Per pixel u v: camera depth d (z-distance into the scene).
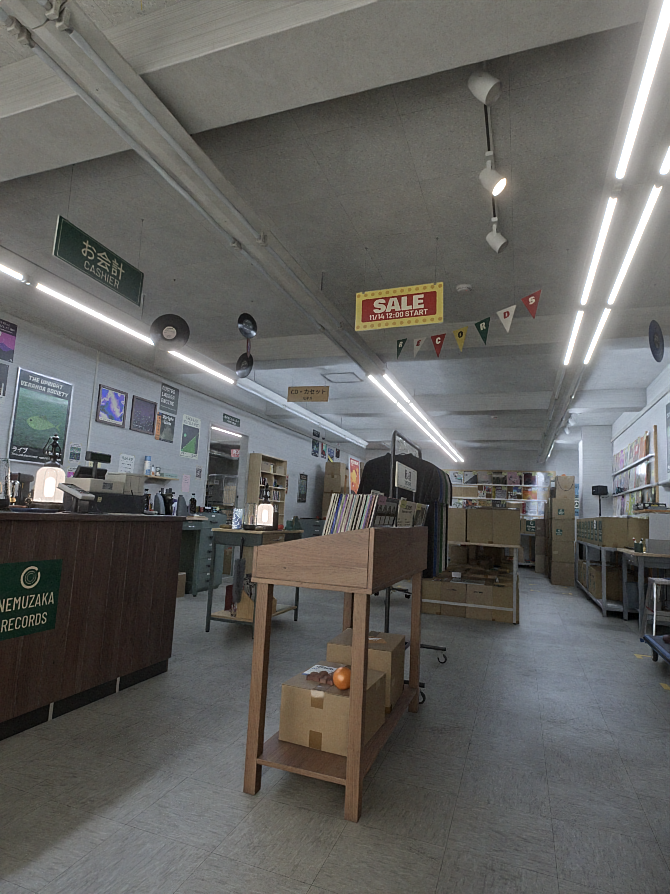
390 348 4.661
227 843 1.458
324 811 1.640
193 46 1.709
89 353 4.743
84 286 4.129
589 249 2.654
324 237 3.213
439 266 3.507
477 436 9.411
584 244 3.142
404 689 2.495
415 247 3.277
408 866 1.401
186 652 3.350
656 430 5.735
